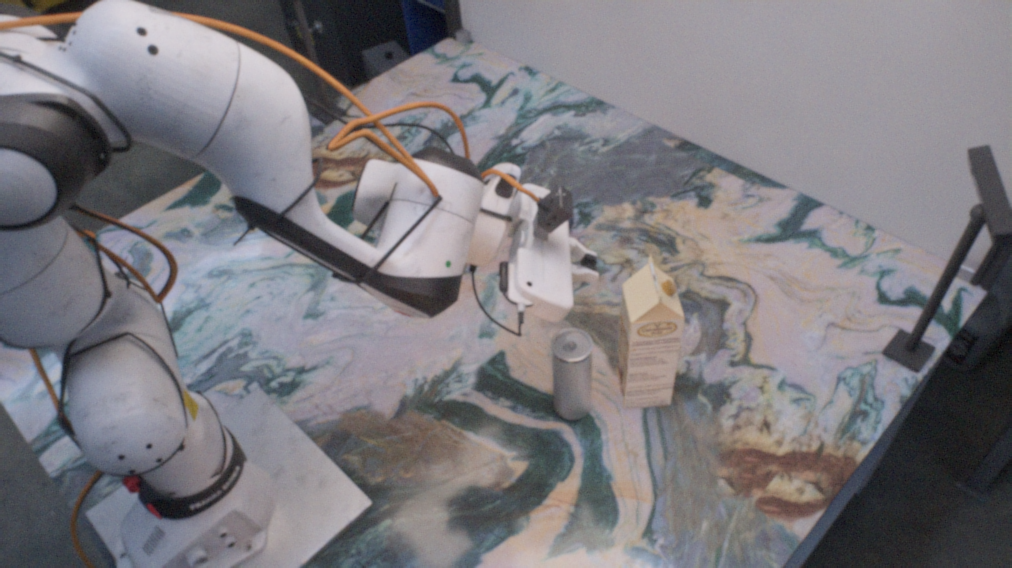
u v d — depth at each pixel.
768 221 1.419
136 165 2.887
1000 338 1.956
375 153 1.643
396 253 0.772
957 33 1.098
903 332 1.210
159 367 0.788
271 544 1.034
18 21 0.584
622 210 1.467
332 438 1.160
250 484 1.018
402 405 1.192
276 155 0.649
